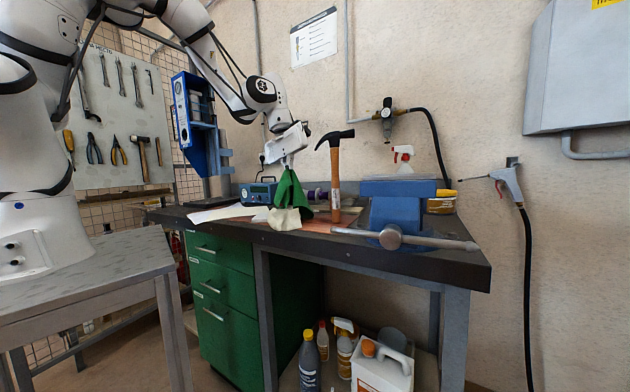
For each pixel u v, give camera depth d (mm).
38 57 401
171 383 419
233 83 1466
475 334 867
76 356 1158
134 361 1216
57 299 309
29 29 376
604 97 525
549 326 739
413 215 322
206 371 1125
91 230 2253
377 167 994
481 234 810
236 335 863
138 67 1319
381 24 900
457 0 754
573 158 628
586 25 525
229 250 805
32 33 380
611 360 669
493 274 806
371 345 694
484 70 740
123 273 376
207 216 882
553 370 749
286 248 592
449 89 802
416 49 843
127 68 1271
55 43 405
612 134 607
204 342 1040
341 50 1012
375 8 904
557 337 731
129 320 1330
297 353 988
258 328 772
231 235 732
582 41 532
